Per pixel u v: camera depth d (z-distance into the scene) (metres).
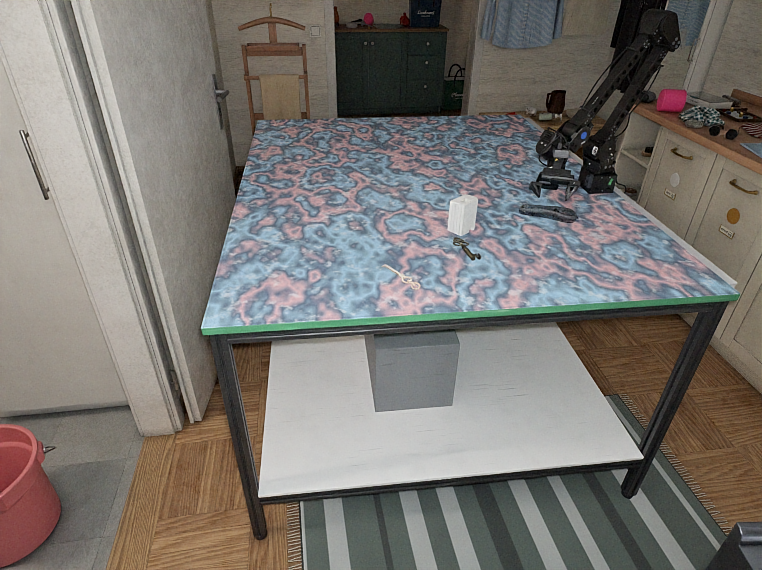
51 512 1.610
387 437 1.669
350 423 1.716
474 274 1.323
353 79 5.359
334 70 3.800
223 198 2.268
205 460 1.858
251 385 2.174
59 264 1.631
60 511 1.670
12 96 1.350
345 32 5.097
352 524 1.655
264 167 1.928
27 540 1.536
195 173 1.912
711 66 3.052
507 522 1.668
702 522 1.677
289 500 1.519
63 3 1.214
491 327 2.157
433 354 1.641
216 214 2.169
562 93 3.926
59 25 1.190
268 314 1.169
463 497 1.741
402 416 1.744
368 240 1.466
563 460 1.604
